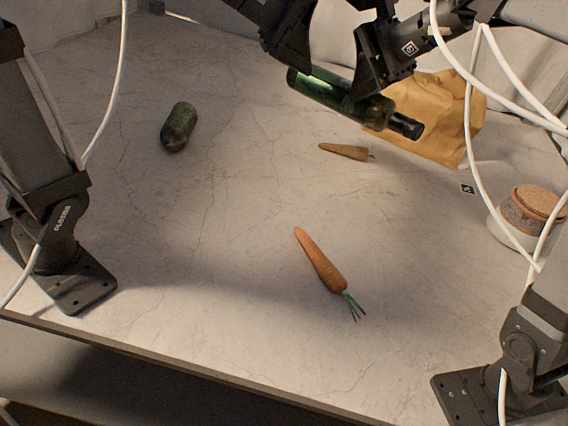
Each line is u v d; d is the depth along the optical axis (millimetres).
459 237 749
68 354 1005
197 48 1142
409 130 612
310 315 546
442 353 547
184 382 1014
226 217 653
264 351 491
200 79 1002
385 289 611
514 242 488
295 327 526
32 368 964
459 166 957
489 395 501
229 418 974
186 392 998
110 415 925
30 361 975
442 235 742
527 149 1116
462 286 653
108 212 605
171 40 1143
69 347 1019
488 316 616
